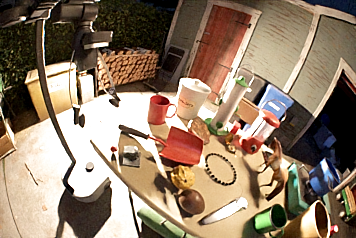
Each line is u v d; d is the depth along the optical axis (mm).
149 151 402
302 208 252
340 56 727
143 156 380
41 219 355
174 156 396
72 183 615
